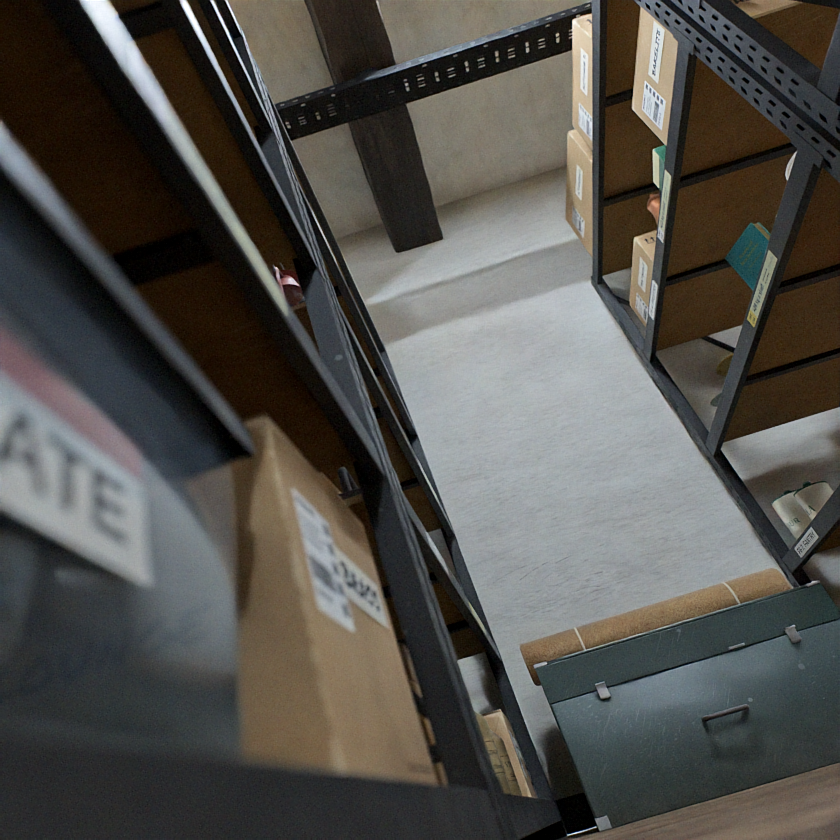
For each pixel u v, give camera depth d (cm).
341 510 82.1
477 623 181.3
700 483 258.5
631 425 277.3
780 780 158.2
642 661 180.4
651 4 172.0
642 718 173.2
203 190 53.6
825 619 177.5
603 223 281.0
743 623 180.7
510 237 348.6
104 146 52.9
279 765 25.4
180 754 19.3
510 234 349.8
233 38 182.8
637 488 262.2
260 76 190.6
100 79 44.9
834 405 250.3
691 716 171.4
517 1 290.3
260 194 116.5
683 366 287.7
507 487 273.0
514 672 234.7
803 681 170.8
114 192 56.3
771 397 231.8
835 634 175.1
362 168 340.7
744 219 226.2
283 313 67.7
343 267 260.9
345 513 83.7
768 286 170.7
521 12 294.6
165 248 60.4
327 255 190.0
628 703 175.7
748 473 257.0
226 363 77.3
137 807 16.6
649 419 277.2
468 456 284.0
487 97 324.7
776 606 181.4
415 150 308.6
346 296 205.3
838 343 211.3
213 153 108.1
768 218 228.7
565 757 217.9
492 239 350.3
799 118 135.7
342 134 322.4
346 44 261.7
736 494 244.1
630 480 264.5
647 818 161.9
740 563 239.9
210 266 65.2
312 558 61.2
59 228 35.1
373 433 107.2
